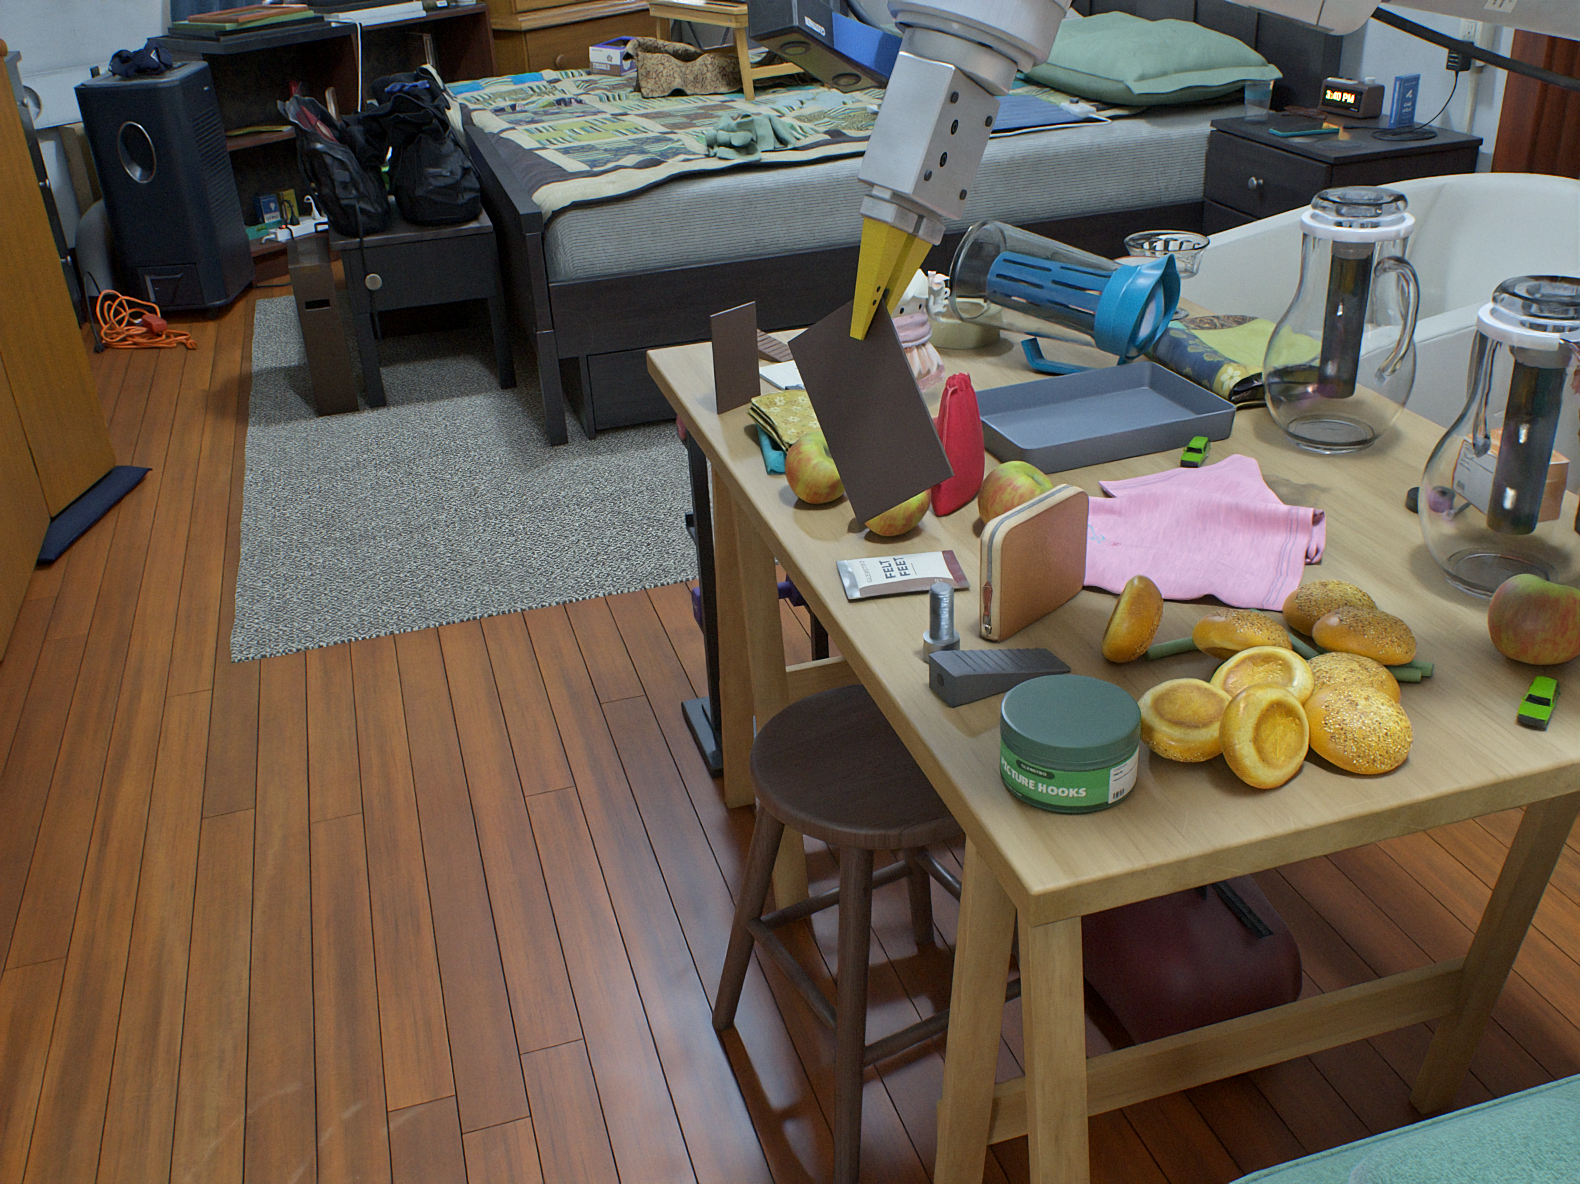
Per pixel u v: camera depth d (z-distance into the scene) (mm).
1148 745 1071
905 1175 1666
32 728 2624
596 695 2631
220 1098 1823
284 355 4457
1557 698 1120
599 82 4918
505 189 3653
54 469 3320
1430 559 1331
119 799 2412
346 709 2626
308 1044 1897
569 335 3571
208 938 2092
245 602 3008
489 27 5676
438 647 2810
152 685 2738
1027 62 805
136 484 3594
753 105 4365
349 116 3848
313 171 3777
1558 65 3241
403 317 4545
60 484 3343
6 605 2826
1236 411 1673
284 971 2023
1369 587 1290
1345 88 3715
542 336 3553
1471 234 2703
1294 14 790
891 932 2029
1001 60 799
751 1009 1912
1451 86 3543
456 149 3865
